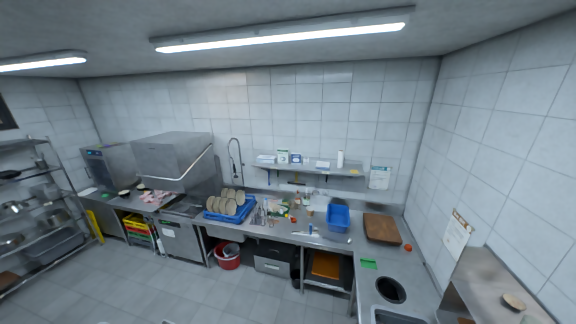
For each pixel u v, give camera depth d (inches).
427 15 28.92
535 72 31.99
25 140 89.50
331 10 26.66
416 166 76.53
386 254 67.00
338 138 82.71
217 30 33.49
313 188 95.30
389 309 45.54
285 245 99.60
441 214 56.51
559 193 27.23
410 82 68.21
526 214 31.71
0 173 86.28
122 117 113.21
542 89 30.67
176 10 25.52
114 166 106.07
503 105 37.93
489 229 38.96
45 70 76.16
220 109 93.23
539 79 31.25
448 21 31.56
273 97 83.87
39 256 92.74
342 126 80.38
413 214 75.70
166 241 100.32
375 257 65.90
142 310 81.01
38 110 98.44
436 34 38.95
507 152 36.24
